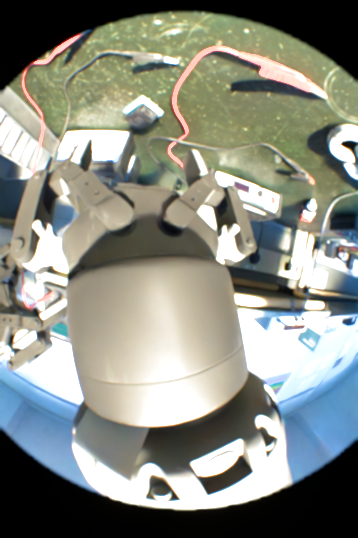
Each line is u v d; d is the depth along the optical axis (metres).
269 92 0.086
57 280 0.265
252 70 0.064
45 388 0.587
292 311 0.364
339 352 0.981
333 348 0.921
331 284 0.761
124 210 0.060
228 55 0.053
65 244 0.054
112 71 0.075
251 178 0.316
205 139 0.217
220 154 0.254
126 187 0.075
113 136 0.204
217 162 0.288
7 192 0.422
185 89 0.112
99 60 0.053
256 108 0.118
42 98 0.077
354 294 0.861
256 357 0.732
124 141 0.210
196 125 0.184
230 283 0.054
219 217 0.119
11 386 0.532
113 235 0.063
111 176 0.236
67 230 0.056
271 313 0.344
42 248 0.053
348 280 0.806
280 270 0.551
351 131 0.060
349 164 0.106
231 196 0.104
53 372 0.583
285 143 0.161
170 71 0.084
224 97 0.116
